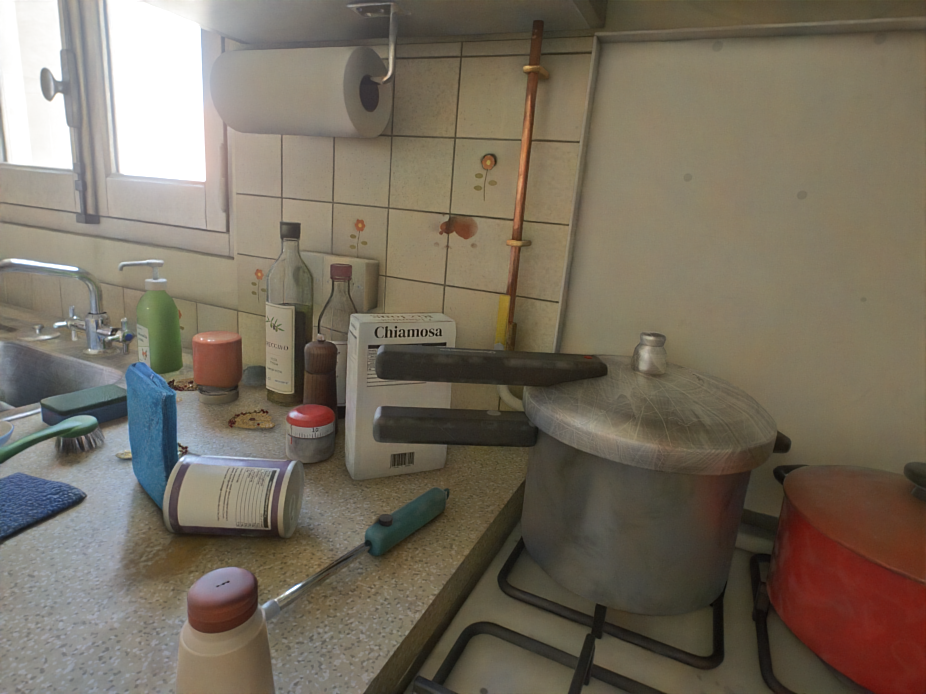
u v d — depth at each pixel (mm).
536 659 474
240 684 316
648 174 641
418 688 393
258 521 509
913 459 576
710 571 480
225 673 310
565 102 711
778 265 600
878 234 560
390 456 671
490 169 769
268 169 931
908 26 519
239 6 723
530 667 466
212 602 308
